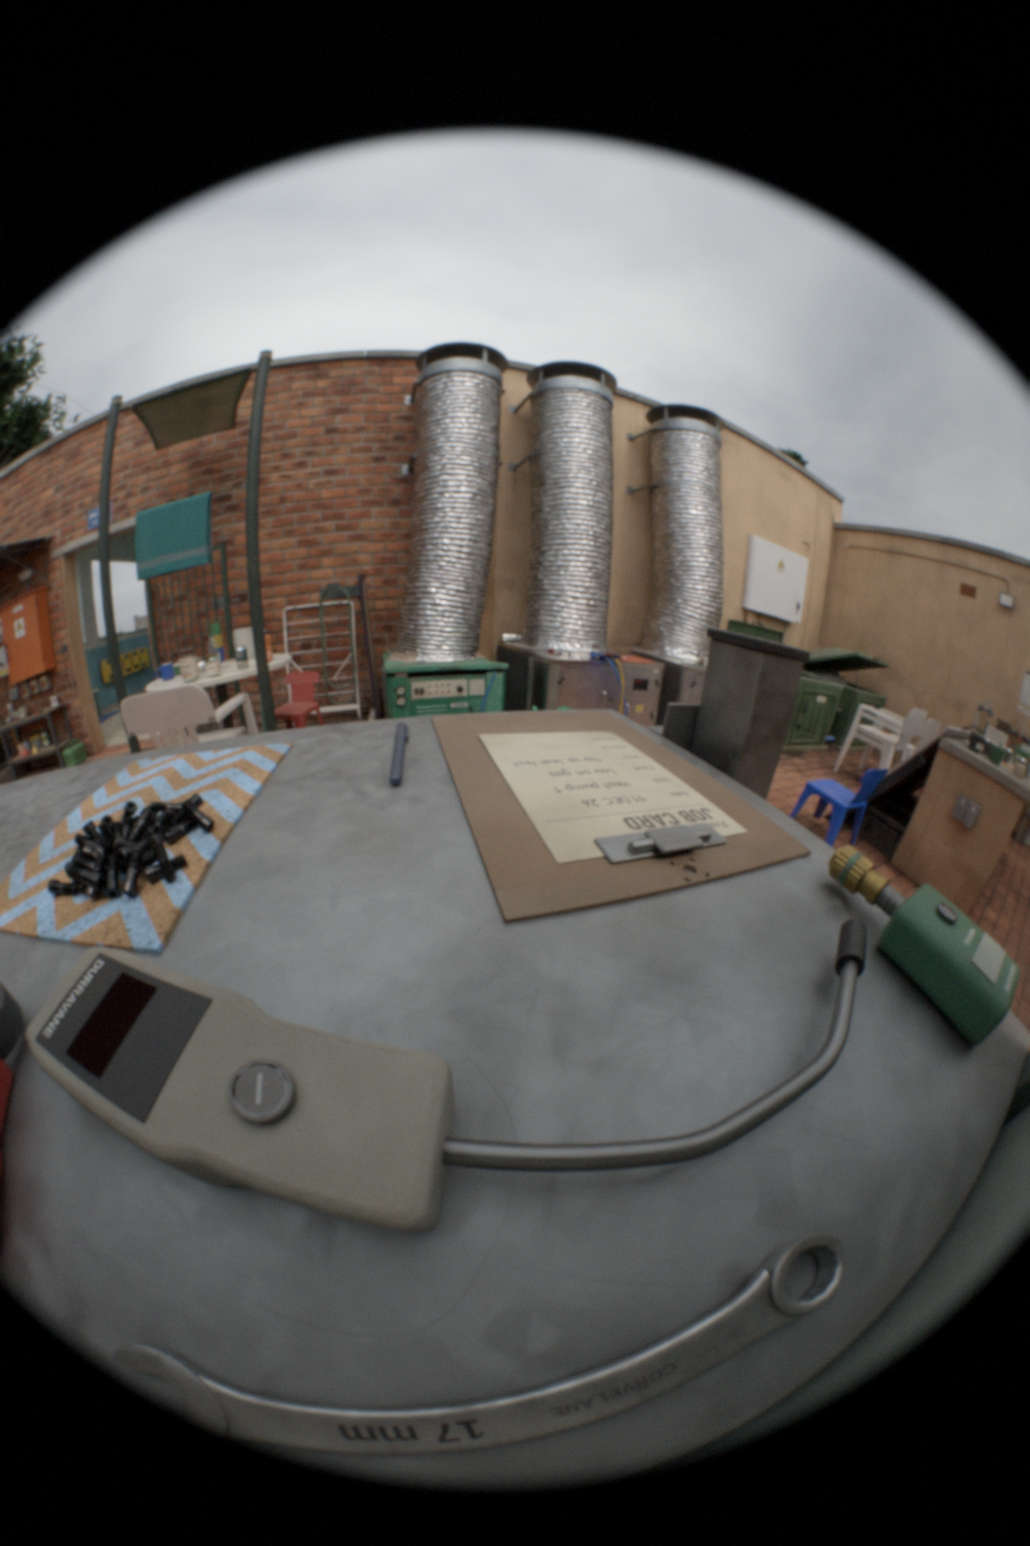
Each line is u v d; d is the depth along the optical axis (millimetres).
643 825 251
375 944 165
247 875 198
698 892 198
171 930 154
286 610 2881
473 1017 136
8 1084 53
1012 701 1690
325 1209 54
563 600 2721
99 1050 67
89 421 1131
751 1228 58
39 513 1397
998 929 976
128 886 160
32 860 175
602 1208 74
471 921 180
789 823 266
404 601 2705
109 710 4586
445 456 2090
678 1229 64
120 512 1866
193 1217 54
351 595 2981
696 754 436
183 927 158
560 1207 76
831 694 3005
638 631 3830
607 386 2063
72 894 153
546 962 160
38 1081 65
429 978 151
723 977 148
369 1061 87
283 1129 67
